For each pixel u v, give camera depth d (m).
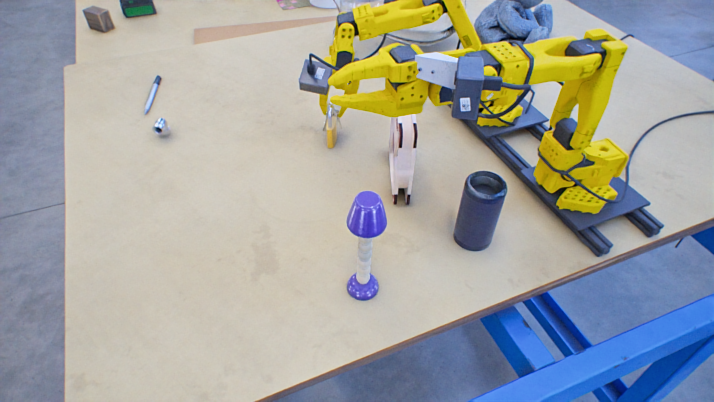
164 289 0.624
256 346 0.569
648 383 1.059
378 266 0.656
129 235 0.689
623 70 1.045
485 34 1.093
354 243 0.684
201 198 0.745
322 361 0.557
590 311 1.626
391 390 1.421
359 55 1.077
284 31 1.155
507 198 0.755
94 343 0.569
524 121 0.859
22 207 1.934
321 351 0.566
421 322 0.595
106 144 0.836
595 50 0.537
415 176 0.789
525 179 0.775
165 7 1.714
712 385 1.451
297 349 0.567
